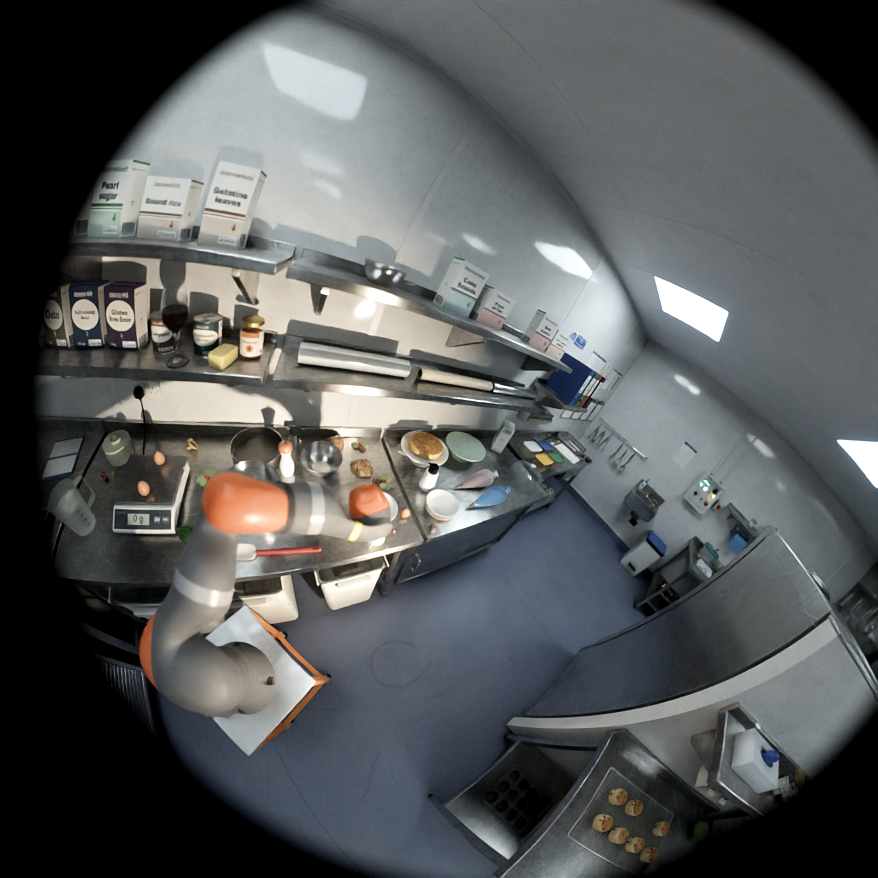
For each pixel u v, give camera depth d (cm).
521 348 110.5
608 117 33.4
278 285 54.3
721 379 196.9
